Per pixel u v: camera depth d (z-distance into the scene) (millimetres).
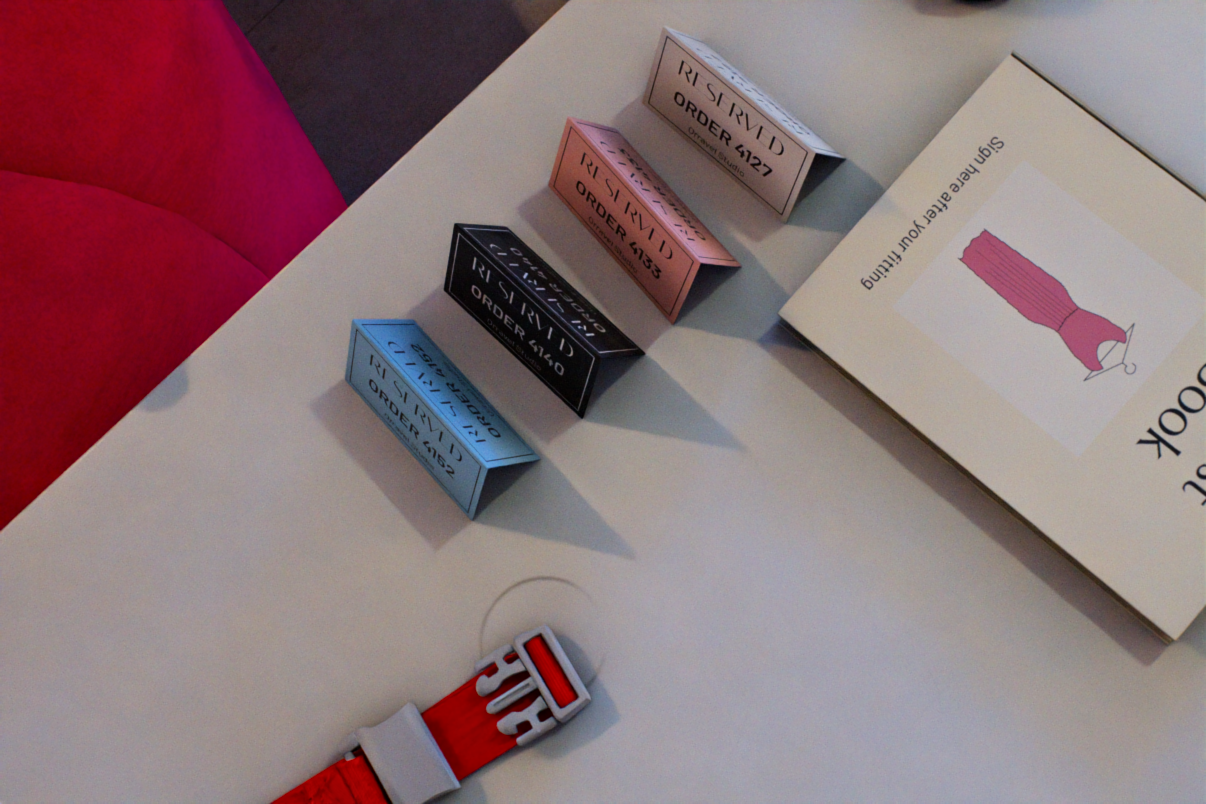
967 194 1040
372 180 1902
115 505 1068
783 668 1013
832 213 1068
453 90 1916
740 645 1018
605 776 1009
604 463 1047
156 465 1071
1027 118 1047
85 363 1211
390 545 1048
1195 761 983
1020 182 1039
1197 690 991
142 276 1233
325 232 1094
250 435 1070
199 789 1028
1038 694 998
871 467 1033
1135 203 1030
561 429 1054
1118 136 1042
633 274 1065
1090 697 995
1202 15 1073
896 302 1030
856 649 1012
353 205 1096
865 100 1081
